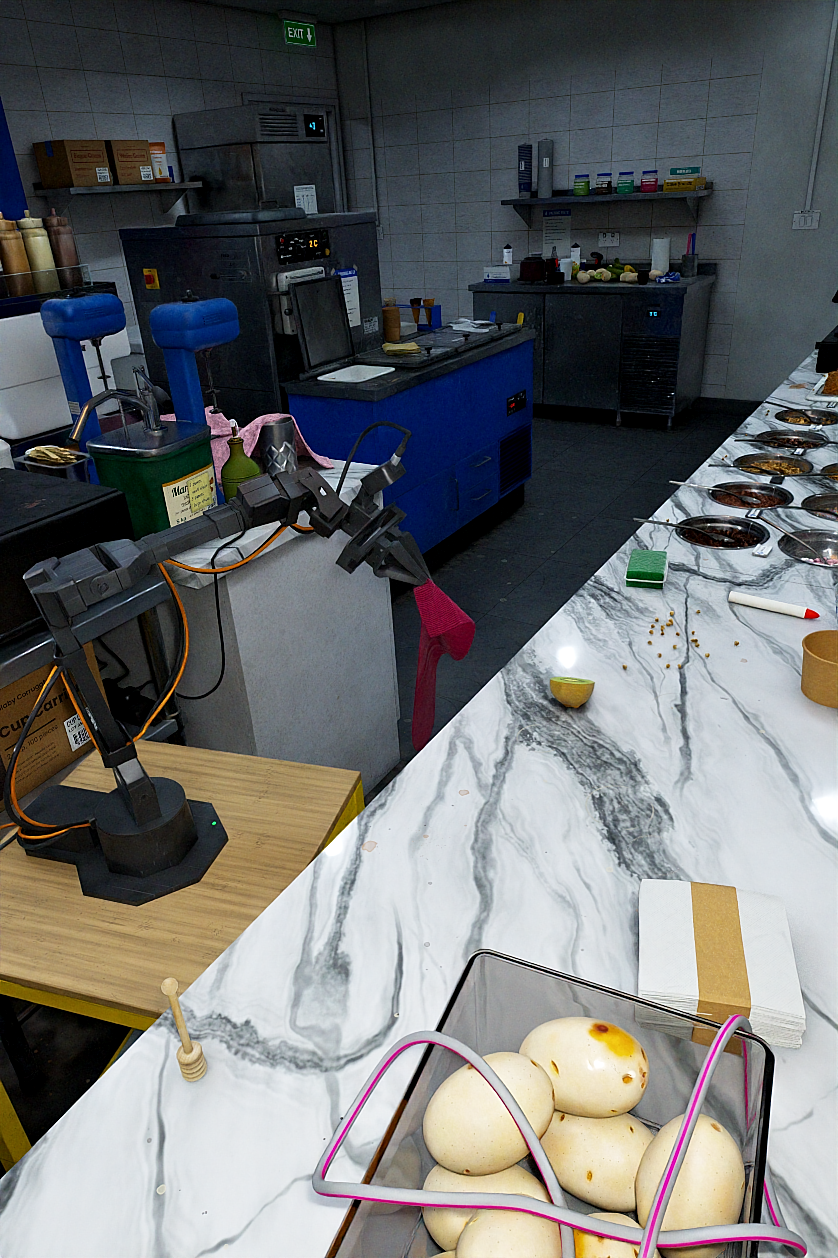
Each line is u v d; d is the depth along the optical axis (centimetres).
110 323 197.7
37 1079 165.7
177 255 325.0
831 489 180.0
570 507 435.4
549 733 107.4
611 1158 54.0
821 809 92.1
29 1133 157.7
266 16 558.8
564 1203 47.3
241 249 307.6
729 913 74.2
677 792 95.9
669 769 99.7
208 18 520.5
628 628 130.7
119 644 204.4
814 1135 61.5
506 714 111.8
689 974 69.0
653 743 104.3
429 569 369.3
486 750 105.0
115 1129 64.8
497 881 85.4
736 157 513.5
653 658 122.4
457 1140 51.5
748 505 181.5
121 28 472.9
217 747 200.8
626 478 471.1
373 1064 68.4
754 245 528.6
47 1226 58.9
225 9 529.8
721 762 100.3
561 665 122.1
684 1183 48.3
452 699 281.1
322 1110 65.2
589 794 96.5
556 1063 55.1
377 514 110.9
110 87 474.7
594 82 537.2
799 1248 44.9
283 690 196.1
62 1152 63.5
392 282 675.9
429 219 636.2
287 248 313.8
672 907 75.4
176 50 506.0
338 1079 67.4
